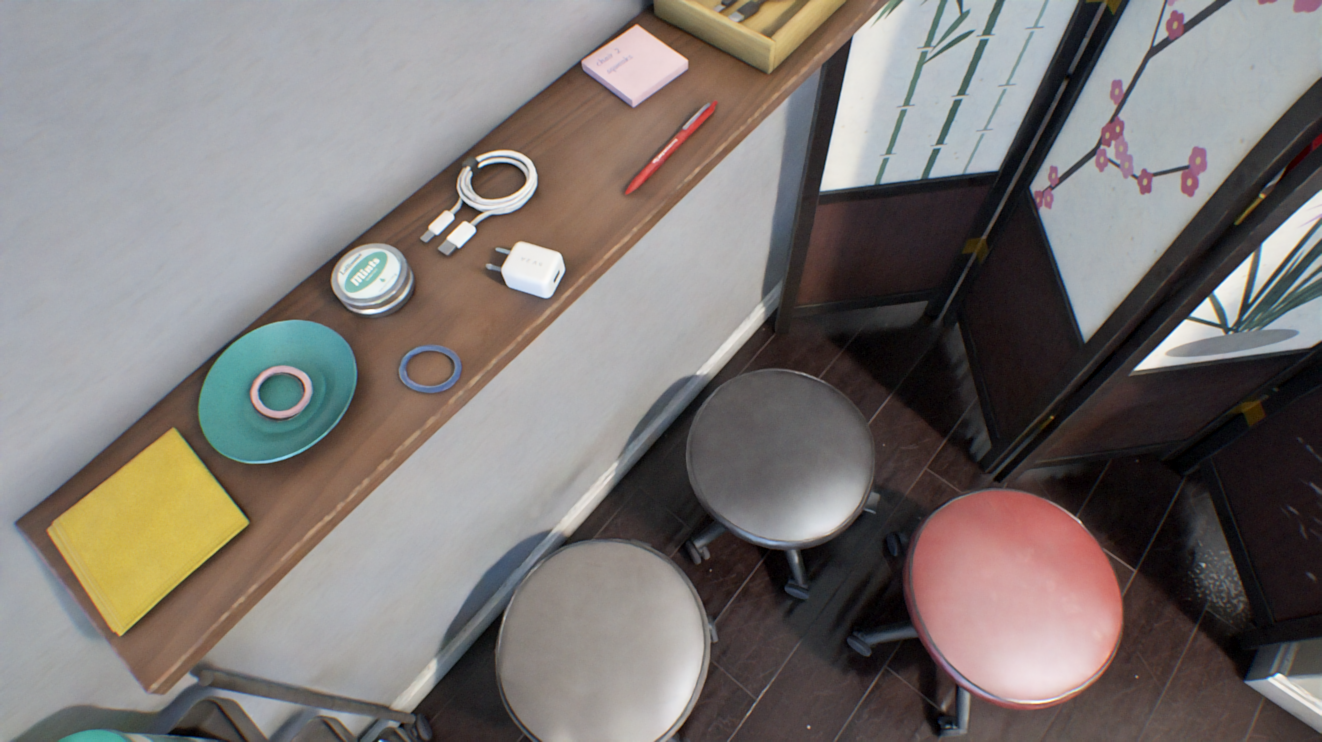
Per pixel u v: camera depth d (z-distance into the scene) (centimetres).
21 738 70.5
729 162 120.5
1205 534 158.5
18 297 47.3
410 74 62.3
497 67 69.5
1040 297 137.5
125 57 44.3
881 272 166.8
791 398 138.8
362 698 127.9
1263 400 138.4
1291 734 140.5
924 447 169.6
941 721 140.6
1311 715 138.5
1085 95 118.0
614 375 133.5
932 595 118.7
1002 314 153.8
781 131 129.9
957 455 168.5
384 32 58.0
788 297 169.8
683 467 168.7
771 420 136.6
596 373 126.8
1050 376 135.6
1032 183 138.2
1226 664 146.2
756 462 132.9
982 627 115.6
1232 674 145.3
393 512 100.8
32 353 50.0
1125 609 152.0
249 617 88.2
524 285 63.3
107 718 77.7
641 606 122.3
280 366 60.1
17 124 42.2
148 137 48.1
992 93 123.9
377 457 57.8
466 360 61.6
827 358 180.8
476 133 72.3
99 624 52.3
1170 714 142.4
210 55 48.3
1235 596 152.2
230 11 47.6
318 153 59.7
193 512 55.1
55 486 57.2
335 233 65.7
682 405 172.5
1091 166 118.1
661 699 116.1
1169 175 98.9
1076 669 112.8
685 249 126.3
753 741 143.0
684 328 148.0
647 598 122.9
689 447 136.4
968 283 168.4
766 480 131.3
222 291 59.9
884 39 111.8
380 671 127.4
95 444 58.0
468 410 100.7
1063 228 128.2
